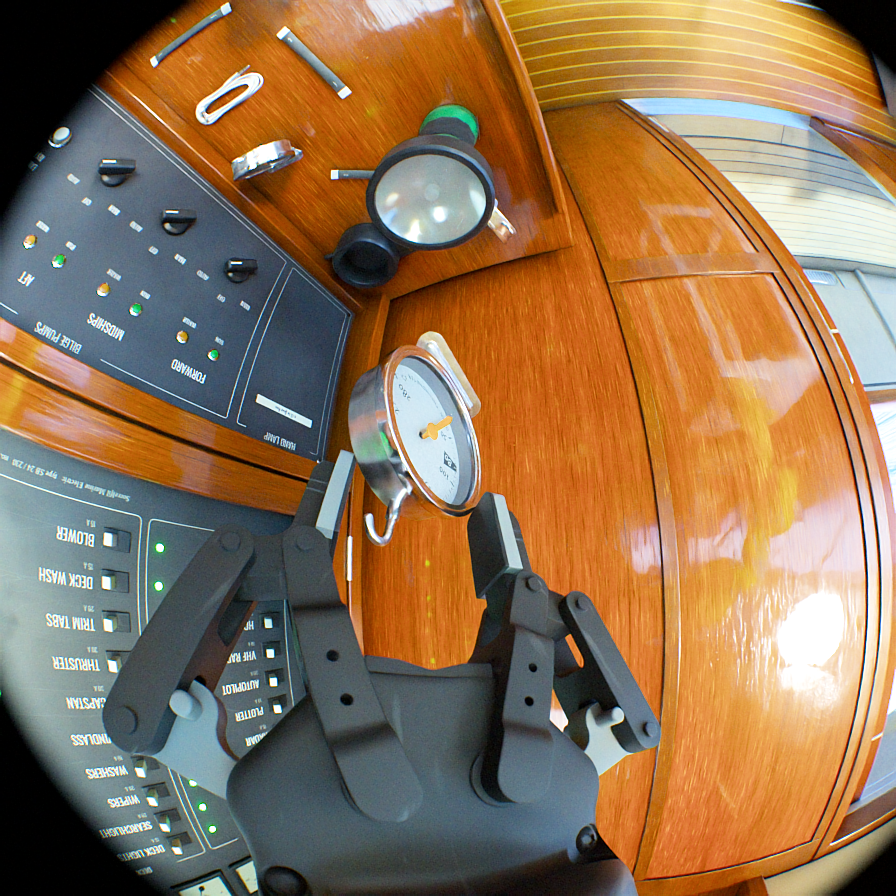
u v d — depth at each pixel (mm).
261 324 286
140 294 141
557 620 94
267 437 295
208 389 225
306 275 350
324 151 215
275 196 251
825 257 933
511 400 382
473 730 53
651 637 261
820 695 164
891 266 718
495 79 165
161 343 171
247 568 57
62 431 72
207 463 190
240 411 263
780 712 180
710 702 217
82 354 97
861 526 199
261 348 288
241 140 162
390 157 125
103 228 82
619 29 316
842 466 225
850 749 109
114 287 113
